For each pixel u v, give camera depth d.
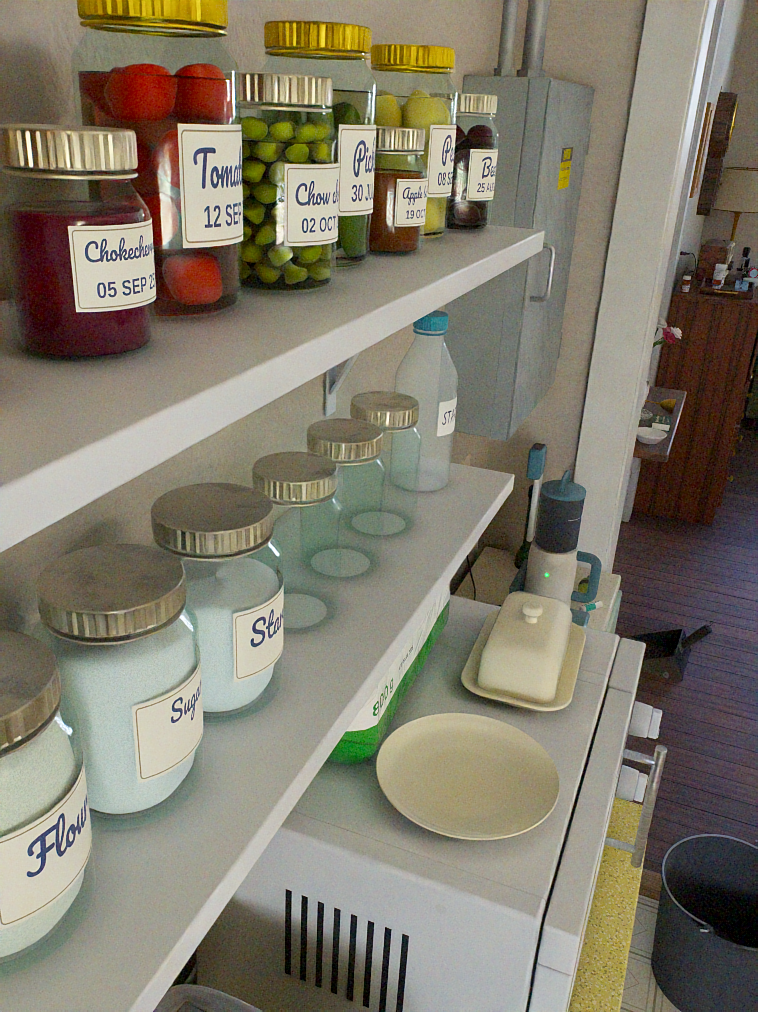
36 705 0.406
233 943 0.848
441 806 0.789
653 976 1.962
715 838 1.986
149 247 0.412
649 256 1.568
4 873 0.411
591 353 1.690
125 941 0.463
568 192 1.451
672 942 1.854
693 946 1.799
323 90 0.540
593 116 1.538
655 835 2.347
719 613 3.424
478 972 0.734
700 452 4.055
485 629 1.046
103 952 0.456
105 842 0.523
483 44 1.284
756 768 2.610
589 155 1.563
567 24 1.502
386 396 0.898
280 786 0.571
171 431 0.360
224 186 0.477
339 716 0.640
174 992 0.707
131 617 0.479
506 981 0.726
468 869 0.733
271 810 0.552
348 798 0.801
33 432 0.324
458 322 1.358
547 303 1.472
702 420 3.999
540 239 0.953
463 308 1.346
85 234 0.383
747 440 5.315
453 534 0.923
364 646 0.724
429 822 0.761
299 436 0.958
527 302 1.323
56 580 0.500
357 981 0.798
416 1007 0.780
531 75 1.391
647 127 1.495
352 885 0.754
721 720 2.811
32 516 0.293
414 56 0.768
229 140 0.472
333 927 0.783
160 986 0.452
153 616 0.487
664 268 1.665
